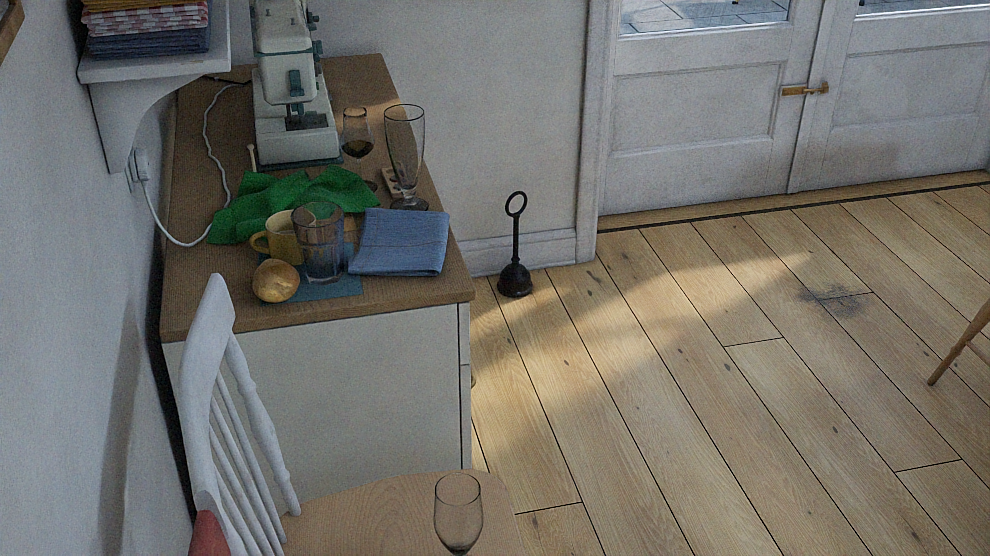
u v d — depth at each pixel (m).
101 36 1.285
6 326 0.833
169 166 2.145
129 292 1.444
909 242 3.174
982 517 2.178
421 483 1.648
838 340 2.729
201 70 1.300
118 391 1.267
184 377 1.191
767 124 3.273
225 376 1.576
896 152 3.454
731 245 3.157
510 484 2.262
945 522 2.166
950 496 2.232
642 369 2.620
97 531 1.055
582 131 2.808
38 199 0.995
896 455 2.344
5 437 0.791
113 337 1.282
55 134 1.108
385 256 1.665
